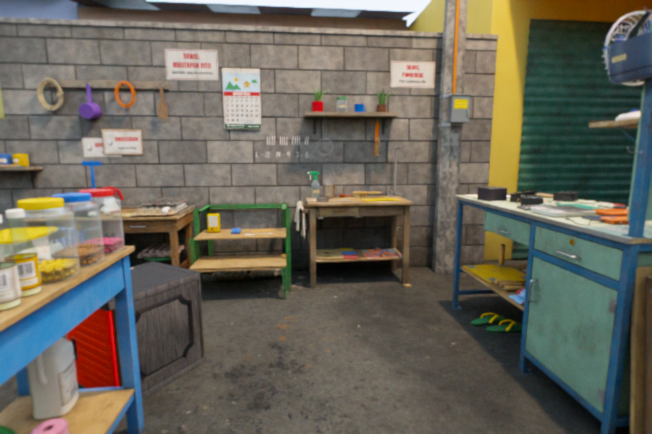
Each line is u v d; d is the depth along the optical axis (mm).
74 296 1026
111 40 2972
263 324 2352
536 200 1913
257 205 3277
